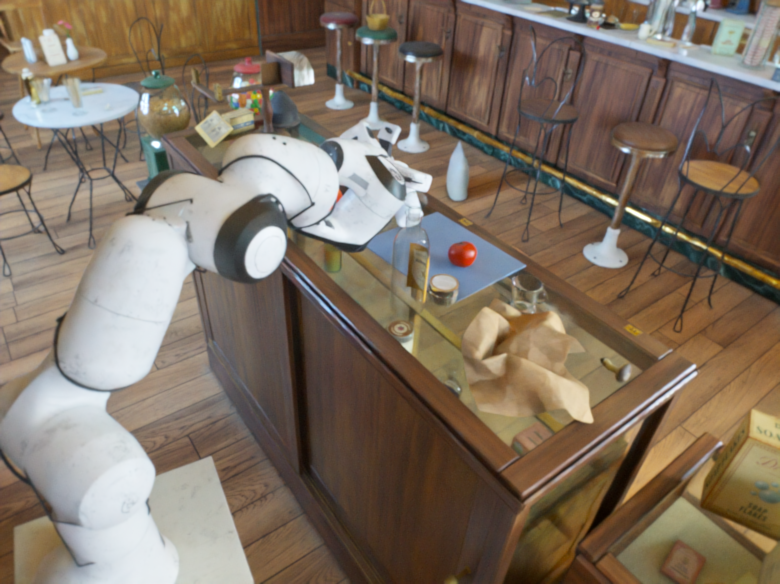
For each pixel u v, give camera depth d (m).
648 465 2.139
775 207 2.851
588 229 3.545
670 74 3.074
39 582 0.803
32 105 2.818
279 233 0.695
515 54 3.886
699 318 2.873
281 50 6.456
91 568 0.763
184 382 2.379
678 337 2.747
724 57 2.907
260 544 1.830
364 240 1.060
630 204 3.526
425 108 4.566
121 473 0.616
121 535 0.745
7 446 0.658
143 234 0.625
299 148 0.777
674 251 3.381
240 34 6.101
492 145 4.106
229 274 0.680
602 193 3.481
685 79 3.015
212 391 2.346
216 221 0.668
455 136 4.643
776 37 4.420
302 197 0.788
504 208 3.715
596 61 3.399
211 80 5.575
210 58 6.035
